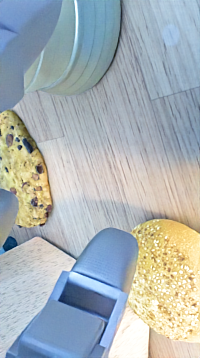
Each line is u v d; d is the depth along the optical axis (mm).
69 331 129
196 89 206
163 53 213
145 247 228
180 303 216
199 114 209
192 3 192
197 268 213
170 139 228
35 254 339
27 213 348
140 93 232
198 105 208
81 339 127
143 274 227
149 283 224
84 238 320
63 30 210
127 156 256
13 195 190
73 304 162
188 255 216
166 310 225
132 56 227
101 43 223
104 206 289
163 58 214
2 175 349
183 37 201
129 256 166
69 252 342
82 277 156
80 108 272
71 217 323
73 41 218
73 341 125
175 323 224
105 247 166
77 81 242
